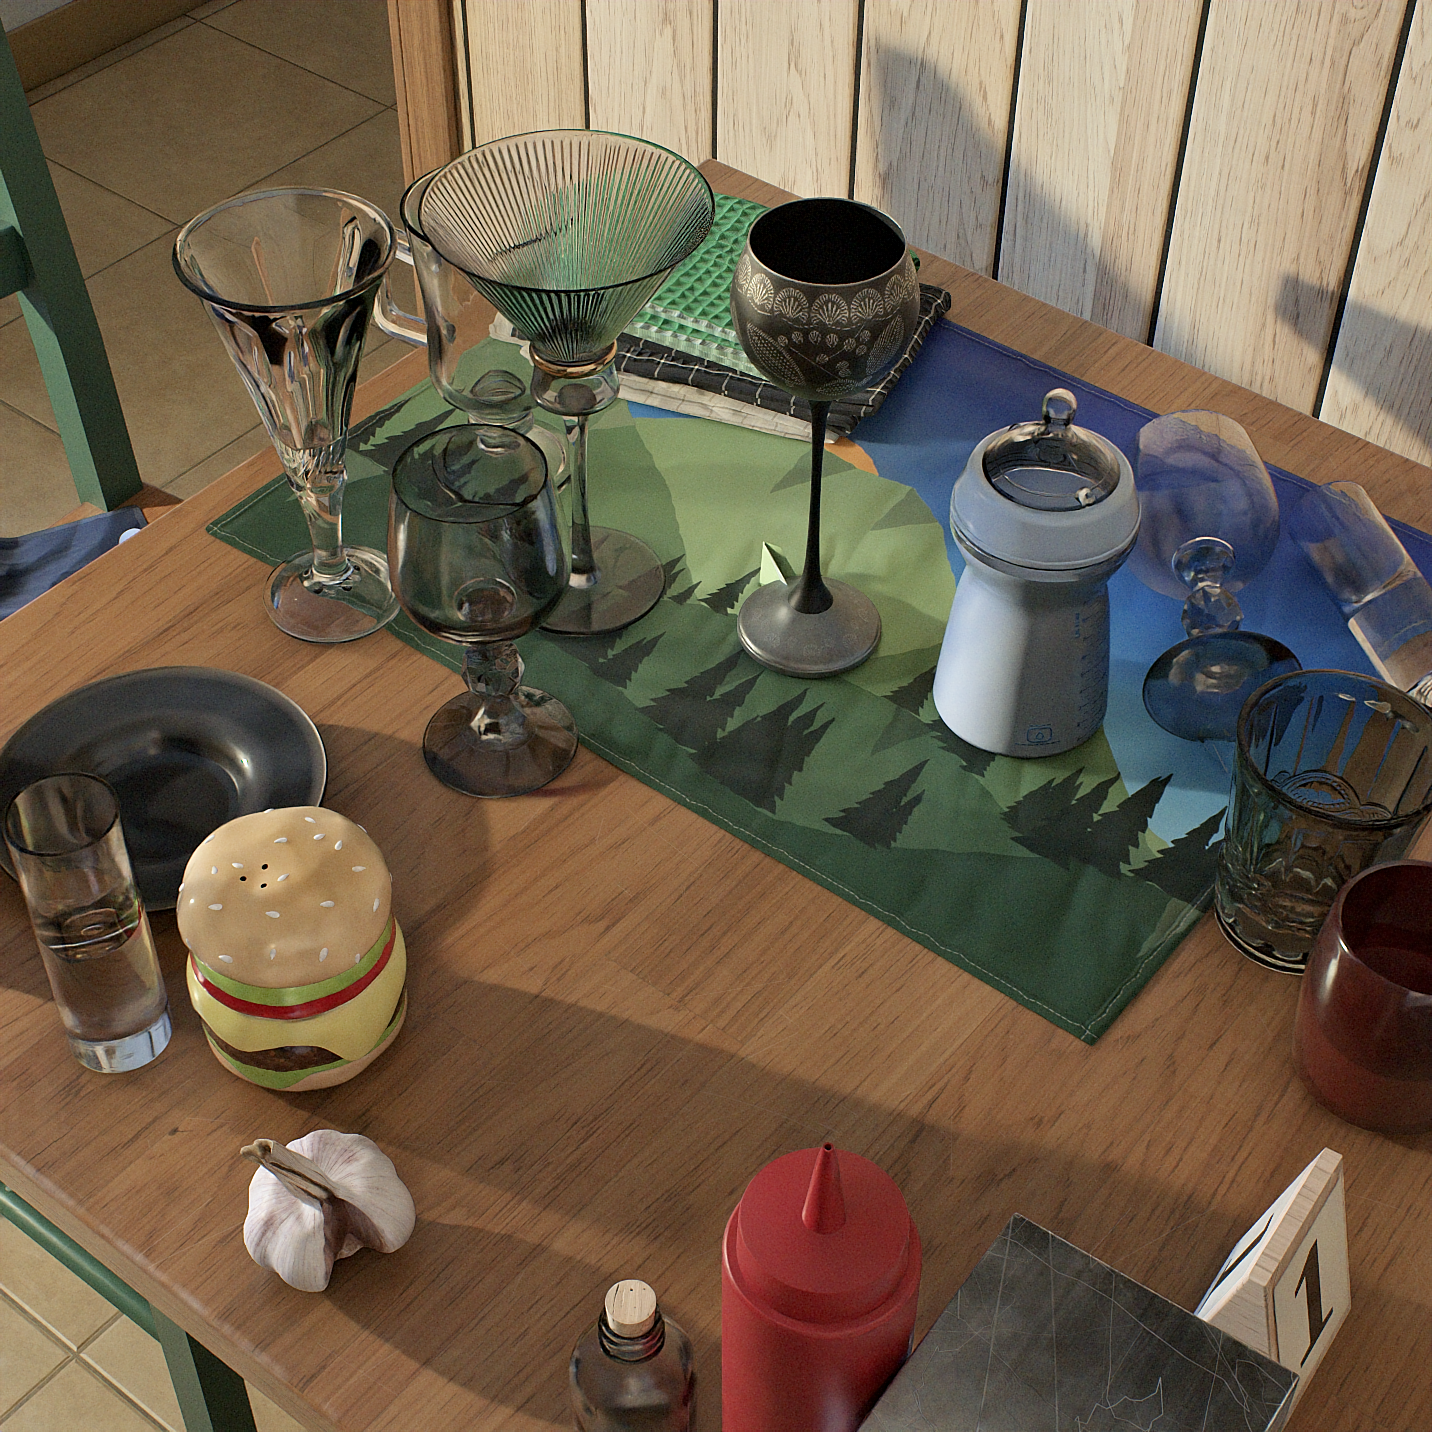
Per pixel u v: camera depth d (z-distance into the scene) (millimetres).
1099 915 937
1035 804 980
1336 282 1428
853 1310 620
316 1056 850
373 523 1106
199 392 2404
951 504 946
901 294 907
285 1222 792
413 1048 887
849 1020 899
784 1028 895
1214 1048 891
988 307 1241
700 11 1638
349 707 1019
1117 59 1439
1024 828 970
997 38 1488
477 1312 806
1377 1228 834
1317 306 1447
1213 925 935
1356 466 1147
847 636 1038
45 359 1487
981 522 924
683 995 906
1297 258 1436
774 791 984
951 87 1533
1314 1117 868
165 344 2464
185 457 2327
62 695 1022
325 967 823
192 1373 1406
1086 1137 861
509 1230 830
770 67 1625
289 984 823
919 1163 852
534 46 1766
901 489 1129
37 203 1421
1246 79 1389
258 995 829
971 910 938
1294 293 1452
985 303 1244
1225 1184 847
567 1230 830
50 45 2825
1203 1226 834
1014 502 917
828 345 902
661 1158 852
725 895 943
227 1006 839
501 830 967
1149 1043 892
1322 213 1407
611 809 977
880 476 1136
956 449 1152
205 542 1097
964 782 989
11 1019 894
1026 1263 661
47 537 1532
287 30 2947
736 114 1671
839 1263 618
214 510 1113
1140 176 1477
